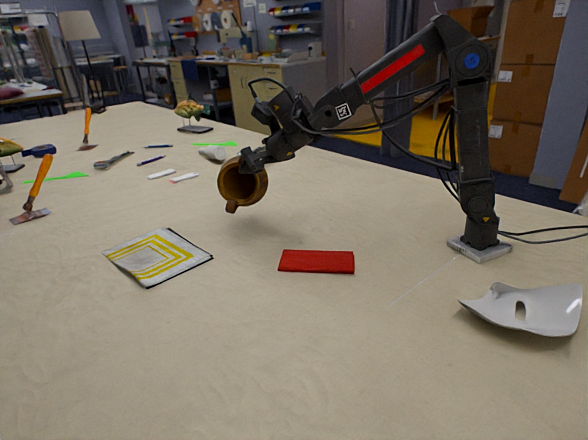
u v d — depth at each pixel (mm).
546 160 3003
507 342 614
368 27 4723
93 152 1831
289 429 513
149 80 10221
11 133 2365
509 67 3086
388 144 4016
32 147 2012
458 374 568
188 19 6355
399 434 495
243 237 984
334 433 503
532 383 546
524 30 2932
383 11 4792
